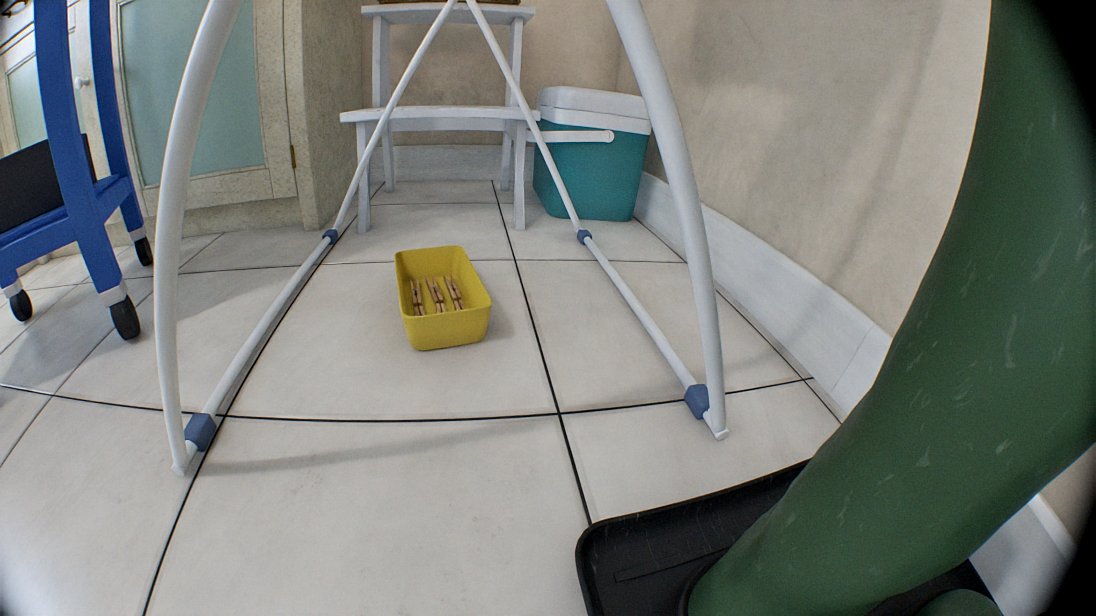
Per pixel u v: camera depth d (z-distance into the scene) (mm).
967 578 131
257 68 517
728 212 613
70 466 188
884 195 299
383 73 760
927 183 239
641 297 566
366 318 468
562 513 265
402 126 876
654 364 428
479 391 374
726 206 617
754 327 517
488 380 389
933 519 52
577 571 202
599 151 775
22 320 331
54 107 173
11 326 318
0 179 159
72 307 407
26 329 327
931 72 195
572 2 887
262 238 689
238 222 715
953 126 190
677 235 772
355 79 863
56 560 113
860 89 297
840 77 321
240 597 167
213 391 304
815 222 417
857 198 340
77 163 227
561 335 467
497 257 651
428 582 209
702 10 568
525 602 203
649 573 214
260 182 644
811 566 88
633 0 123
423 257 539
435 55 934
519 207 774
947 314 55
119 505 184
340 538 226
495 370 403
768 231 516
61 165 210
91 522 158
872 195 317
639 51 137
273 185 654
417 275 548
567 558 232
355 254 632
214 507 219
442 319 397
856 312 350
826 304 394
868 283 337
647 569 217
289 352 395
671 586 206
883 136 283
